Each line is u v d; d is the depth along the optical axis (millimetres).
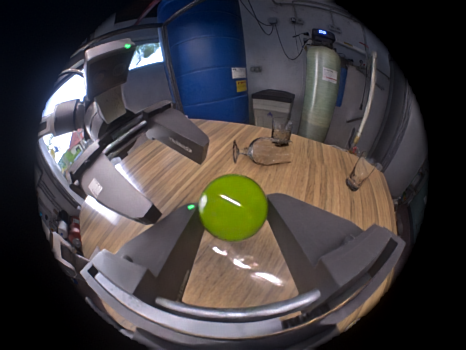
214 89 750
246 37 888
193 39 439
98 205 276
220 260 183
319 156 365
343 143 1182
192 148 99
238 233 65
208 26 374
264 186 301
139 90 1095
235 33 488
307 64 553
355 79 556
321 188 270
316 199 250
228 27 422
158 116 100
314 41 371
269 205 84
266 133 504
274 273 153
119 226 226
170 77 558
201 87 721
